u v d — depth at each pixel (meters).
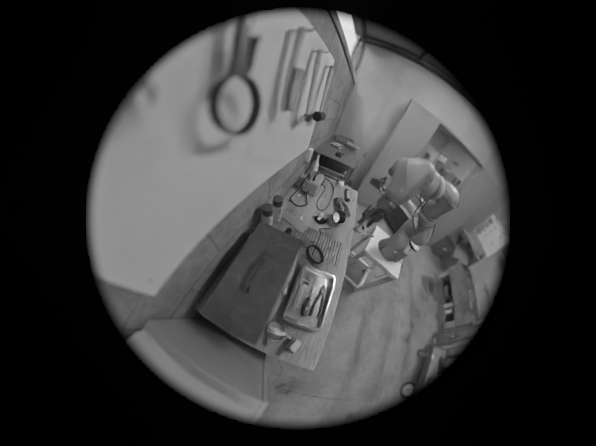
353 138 1.941
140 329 0.143
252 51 0.112
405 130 1.351
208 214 0.305
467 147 0.967
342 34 0.289
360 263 1.733
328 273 0.643
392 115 1.401
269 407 0.468
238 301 0.359
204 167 0.228
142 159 0.104
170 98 0.092
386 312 1.309
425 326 1.167
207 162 0.229
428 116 1.059
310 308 0.544
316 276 0.655
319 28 0.196
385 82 1.102
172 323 0.261
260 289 0.403
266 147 0.410
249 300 0.371
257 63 0.167
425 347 0.932
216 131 0.207
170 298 0.269
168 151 0.139
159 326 0.194
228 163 0.290
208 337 0.350
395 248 0.915
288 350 0.371
